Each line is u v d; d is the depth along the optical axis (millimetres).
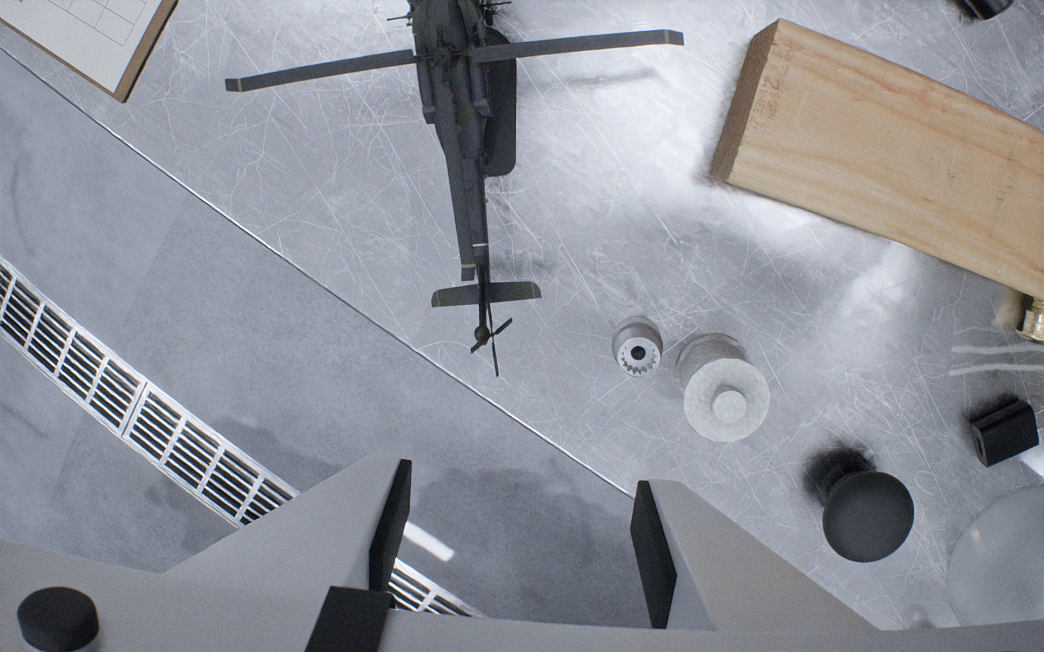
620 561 1487
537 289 440
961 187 375
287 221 499
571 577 1502
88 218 1429
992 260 382
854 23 444
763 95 375
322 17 469
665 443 510
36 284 1469
